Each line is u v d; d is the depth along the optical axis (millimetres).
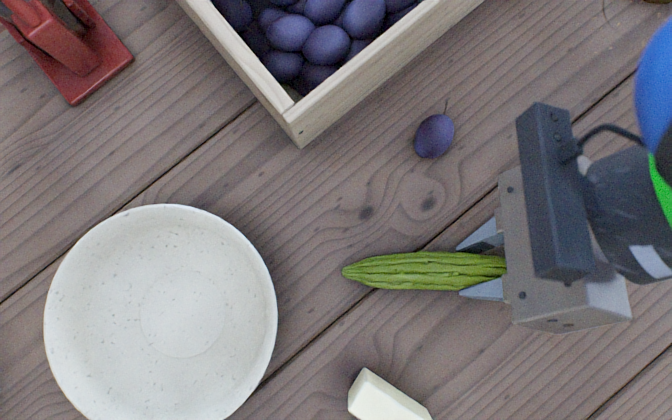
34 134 609
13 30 556
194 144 606
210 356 569
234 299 573
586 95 609
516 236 497
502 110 608
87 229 598
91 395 520
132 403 539
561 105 608
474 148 604
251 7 602
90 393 521
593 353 580
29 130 609
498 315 584
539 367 578
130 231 548
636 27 617
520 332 582
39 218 599
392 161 603
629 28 617
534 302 465
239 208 599
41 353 584
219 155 605
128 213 522
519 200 505
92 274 551
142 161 605
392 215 597
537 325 480
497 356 580
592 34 616
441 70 613
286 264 592
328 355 581
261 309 554
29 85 614
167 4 623
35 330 587
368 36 567
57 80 604
